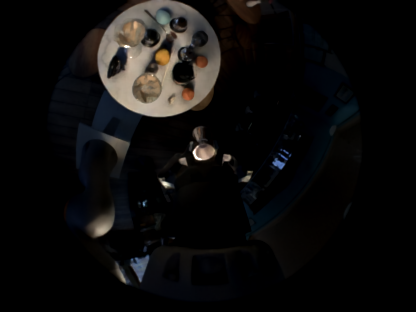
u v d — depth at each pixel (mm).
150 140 1168
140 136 1048
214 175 105
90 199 127
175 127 1317
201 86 454
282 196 3290
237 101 1846
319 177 2051
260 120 2372
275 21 600
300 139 3086
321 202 1170
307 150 2651
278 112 2010
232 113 1957
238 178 111
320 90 1347
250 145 2516
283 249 1109
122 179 1120
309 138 2668
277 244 1551
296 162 3029
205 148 209
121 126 819
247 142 2591
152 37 172
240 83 1605
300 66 1335
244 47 698
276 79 2569
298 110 3198
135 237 2075
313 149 2579
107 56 135
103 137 329
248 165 120
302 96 2595
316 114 2382
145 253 1603
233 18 654
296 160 3141
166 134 1283
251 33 968
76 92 297
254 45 937
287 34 740
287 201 3034
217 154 142
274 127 2078
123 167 1060
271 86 2079
